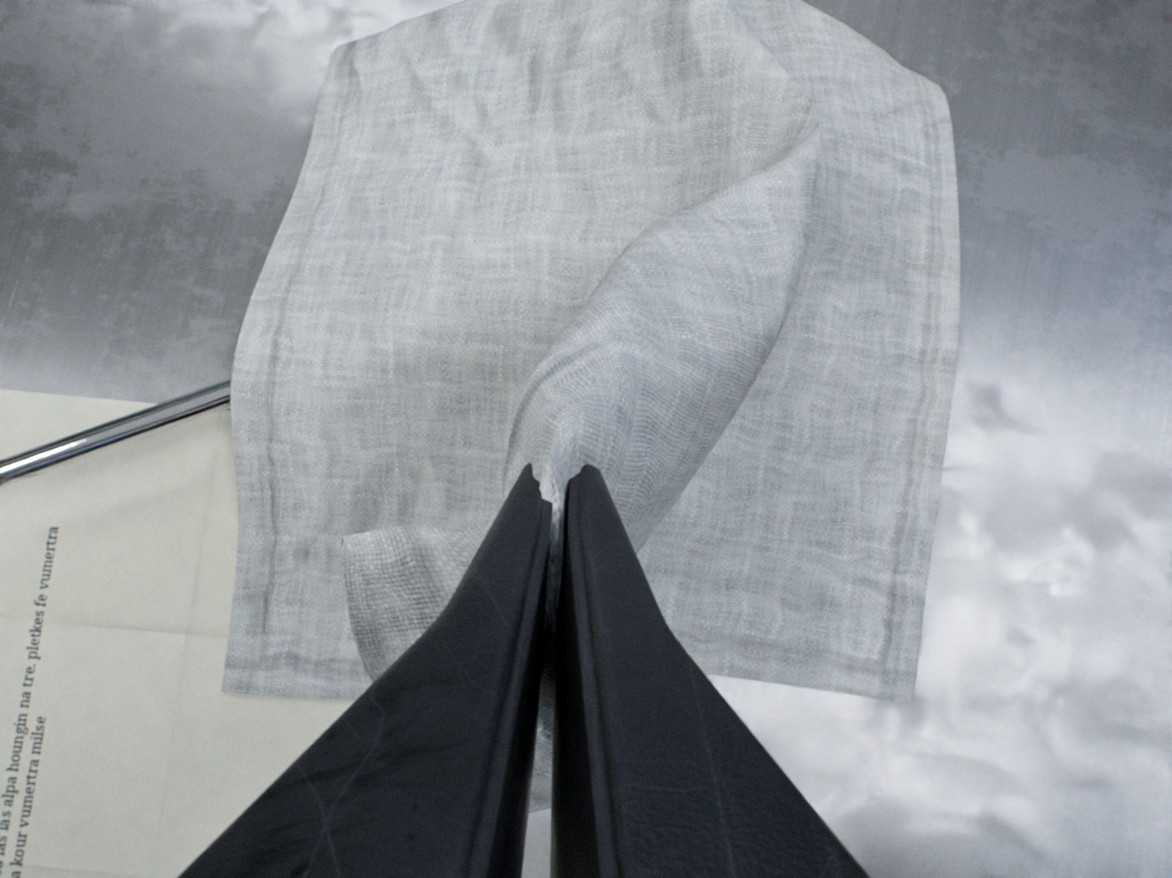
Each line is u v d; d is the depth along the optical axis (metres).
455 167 0.207
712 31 0.177
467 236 0.199
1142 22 0.235
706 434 0.130
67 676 0.211
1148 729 0.213
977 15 0.235
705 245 0.135
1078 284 0.226
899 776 0.211
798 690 0.213
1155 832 0.210
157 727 0.210
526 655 0.065
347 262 0.205
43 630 0.212
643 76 0.188
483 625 0.067
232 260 0.225
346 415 0.204
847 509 0.217
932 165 0.226
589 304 0.116
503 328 0.196
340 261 0.206
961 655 0.214
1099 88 0.233
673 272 0.127
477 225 0.199
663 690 0.062
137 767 0.209
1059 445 0.221
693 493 0.217
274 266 0.210
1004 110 0.232
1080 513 0.219
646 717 0.059
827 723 0.212
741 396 0.139
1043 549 0.218
